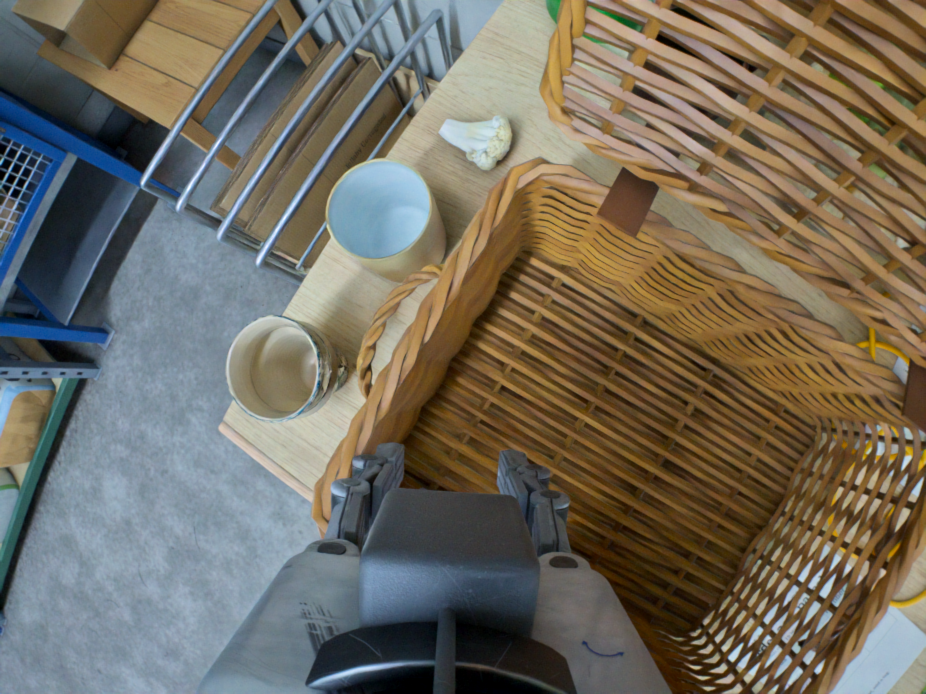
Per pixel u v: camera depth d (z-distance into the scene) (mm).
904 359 357
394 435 344
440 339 301
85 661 1455
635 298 374
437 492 106
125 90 964
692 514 377
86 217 1314
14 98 1039
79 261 1308
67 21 766
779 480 368
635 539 384
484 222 254
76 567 1473
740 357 346
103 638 1445
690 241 241
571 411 393
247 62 1478
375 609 75
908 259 170
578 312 400
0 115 773
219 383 1417
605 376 391
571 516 392
